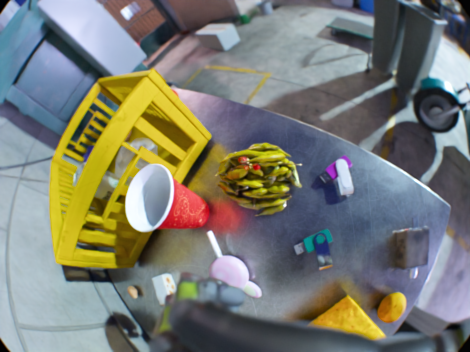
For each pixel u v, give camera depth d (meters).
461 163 0.513
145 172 0.200
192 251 0.252
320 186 0.218
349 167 0.204
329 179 0.209
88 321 0.159
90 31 0.310
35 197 0.276
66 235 0.144
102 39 0.367
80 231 0.168
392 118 0.928
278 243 0.213
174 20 2.794
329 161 0.224
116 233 0.314
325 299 0.162
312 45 1.492
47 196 0.333
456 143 0.568
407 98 0.812
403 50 0.578
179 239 0.268
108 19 0.331
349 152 0.216
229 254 0.231
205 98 0.370
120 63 0.482
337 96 1.174
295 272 0.191
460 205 0.459
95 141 0.738
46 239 0.226
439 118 0.544
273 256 0.209
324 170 0.223
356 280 0.156
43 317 0.079
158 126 0.378
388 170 0.184
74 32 0.262
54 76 0.419
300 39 1.599
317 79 1.301
